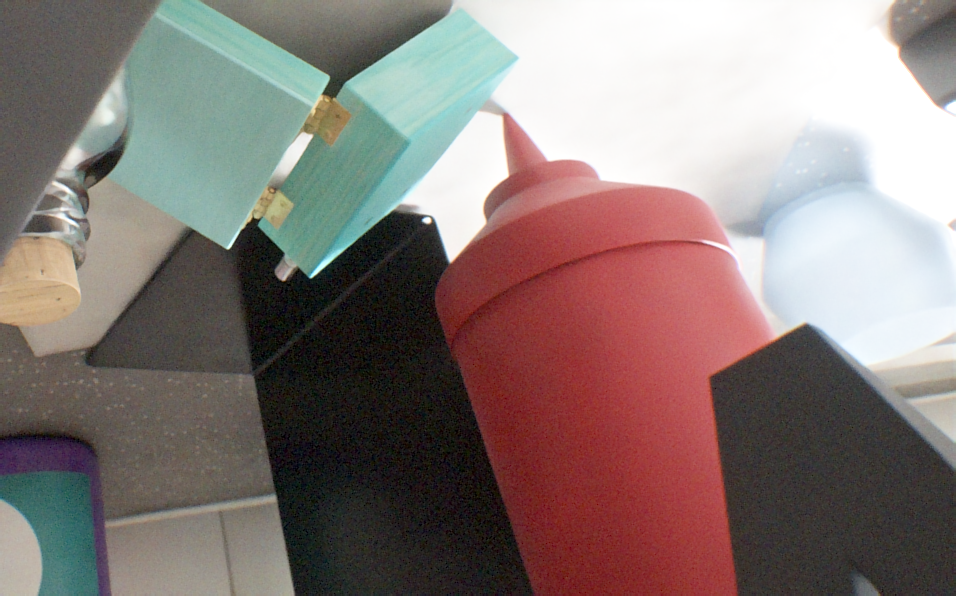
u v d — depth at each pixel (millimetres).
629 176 353
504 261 245
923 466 65
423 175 290
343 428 377
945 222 432
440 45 248
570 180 266
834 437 72
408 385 346
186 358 417
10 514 439
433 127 231
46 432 469
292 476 403
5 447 457
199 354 416
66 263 151
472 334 253
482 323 249
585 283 232
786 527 72
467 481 313
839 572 68
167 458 527
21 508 441
